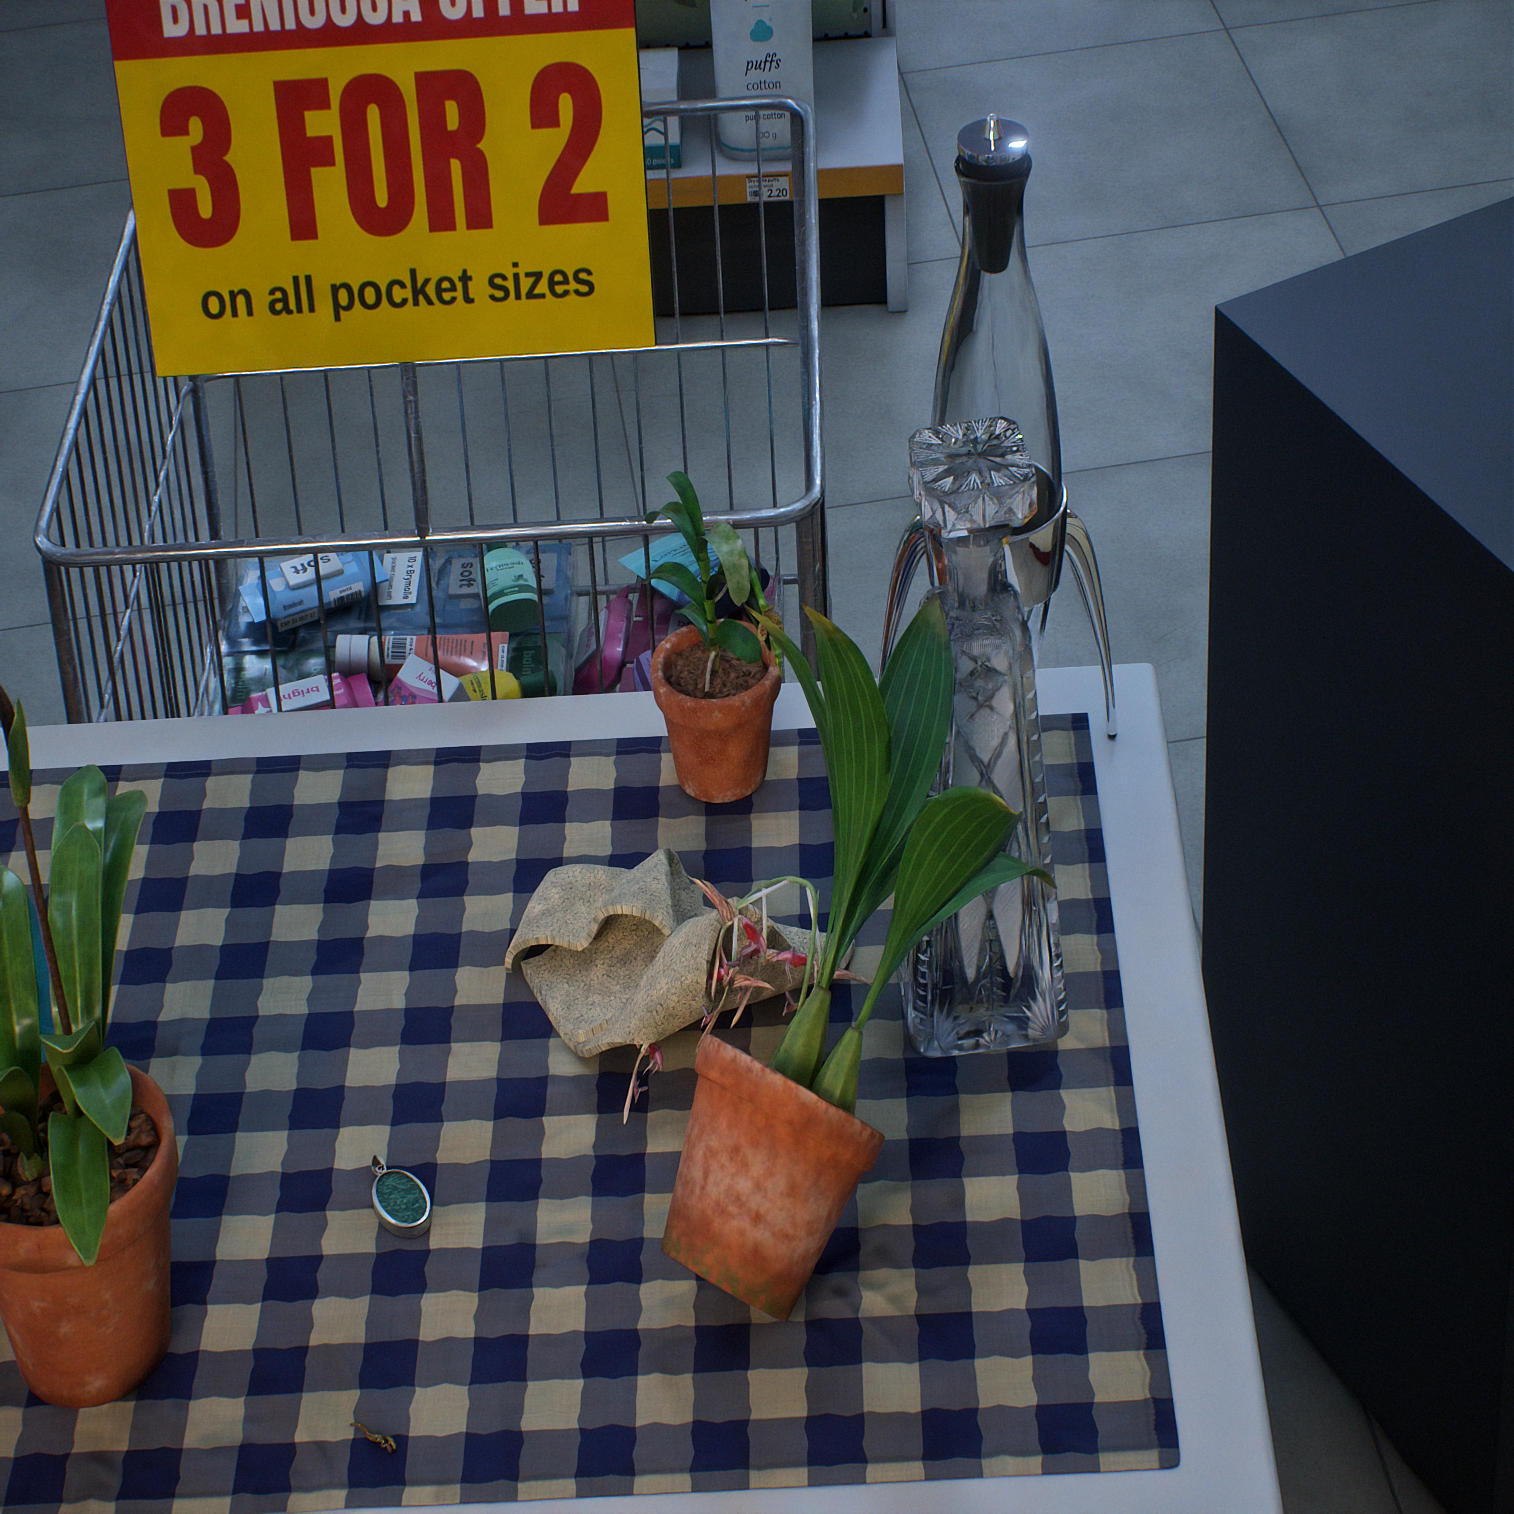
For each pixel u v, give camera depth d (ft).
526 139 6.354
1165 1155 5.387
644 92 12.531
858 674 4.924
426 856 6.089
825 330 12.836
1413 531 7.342
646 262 6.468
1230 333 7.882
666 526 6.726
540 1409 5.057
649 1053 5.646
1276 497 7.858
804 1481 4.917
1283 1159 8.596
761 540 11.773
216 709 8.060
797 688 6.411
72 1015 5.014
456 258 6.466
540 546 8.546
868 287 12.917
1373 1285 8.303
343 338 6.544
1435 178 13.430
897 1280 5.212
